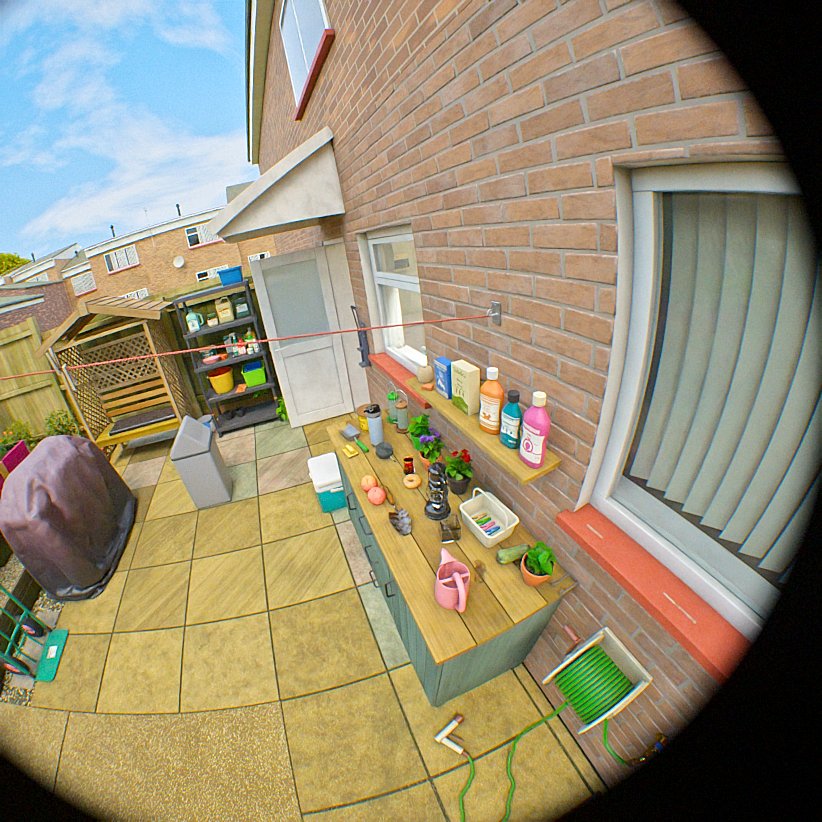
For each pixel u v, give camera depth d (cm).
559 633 89.5
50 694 109.2
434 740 92.4
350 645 150.4
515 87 61.2
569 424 81.2
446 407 130.4
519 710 93.5
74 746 82.7
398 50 98.7
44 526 171.3
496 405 101.8
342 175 214.7
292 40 210.4
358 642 151.4
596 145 48.6
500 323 103.3
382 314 247.0
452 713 102.7
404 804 66.7
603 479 78.2
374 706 114.8
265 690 129.1
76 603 182.4
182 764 87.0
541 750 71.8
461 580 81.2
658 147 35.9
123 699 117.7
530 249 80.8
